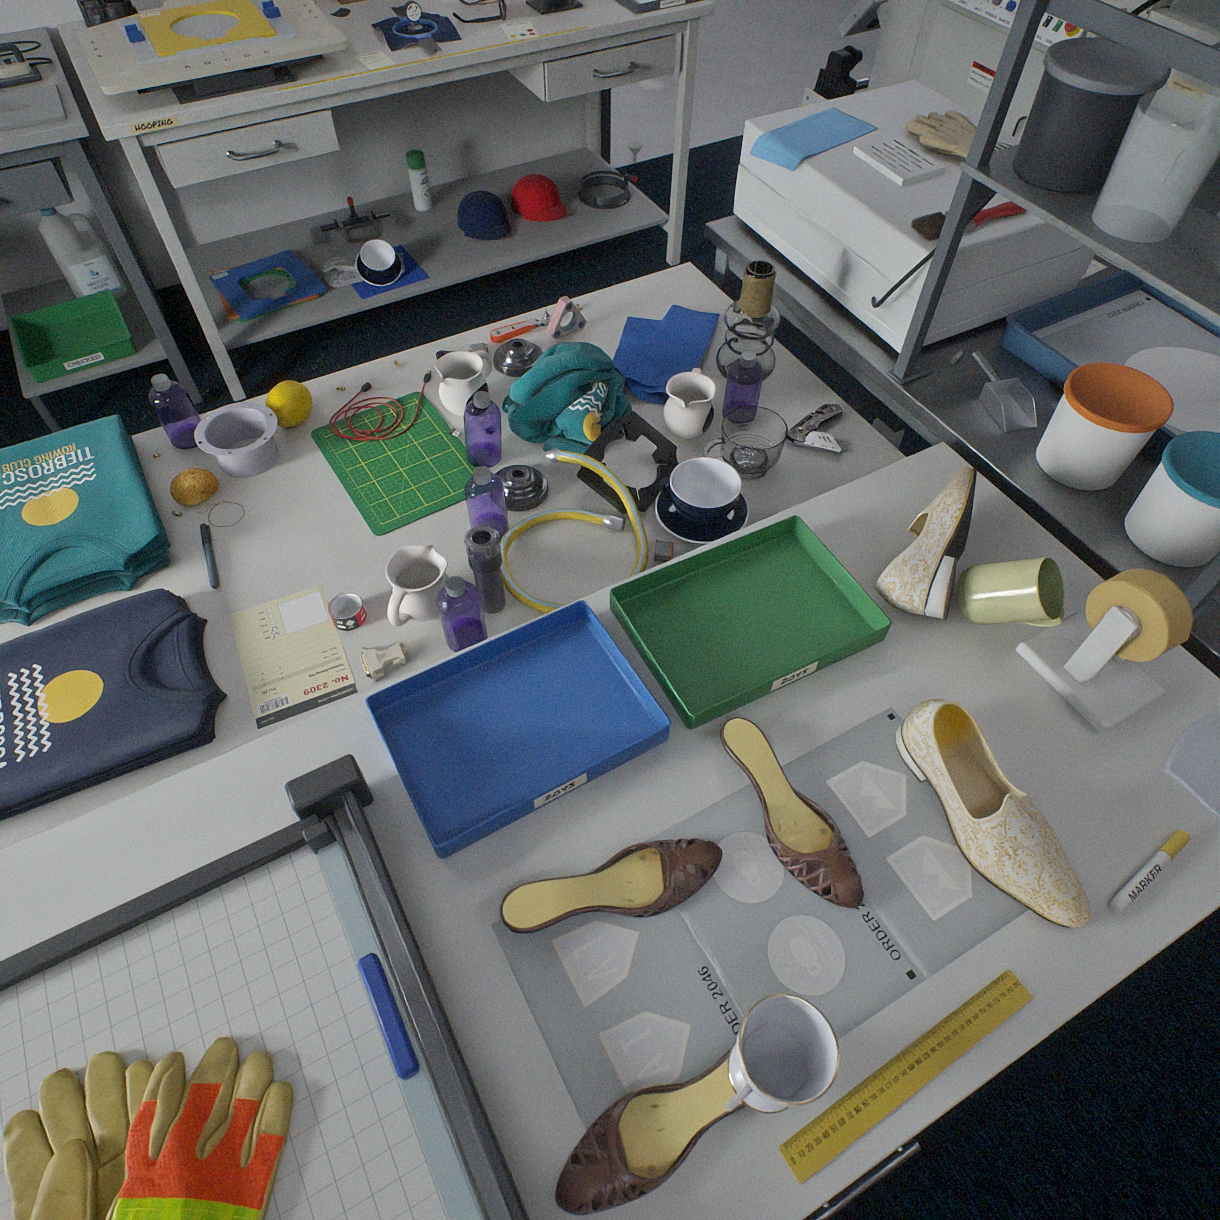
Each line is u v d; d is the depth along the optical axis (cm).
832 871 93.0
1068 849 97.2
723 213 356.7
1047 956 90.1
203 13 228.3
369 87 230.4
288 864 91.8
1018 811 92.8
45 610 125.6
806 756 104.1
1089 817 99.6
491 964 89.1
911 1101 81.8
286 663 121.2
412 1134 76.8
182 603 126.0
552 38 241.4
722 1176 78.1
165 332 254.4
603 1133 78.5
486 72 242.7
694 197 364.6
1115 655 109.8
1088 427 124.1
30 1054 80.5
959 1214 149.7
